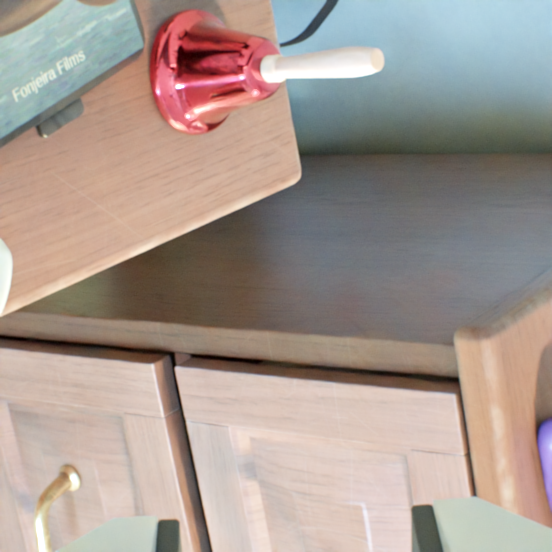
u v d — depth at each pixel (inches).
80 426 47.38
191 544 45.61
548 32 55.85
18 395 48.33
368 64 30.04
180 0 32.69
